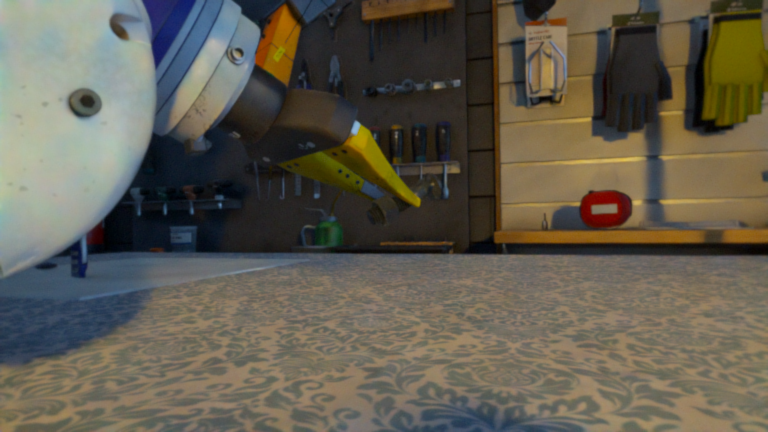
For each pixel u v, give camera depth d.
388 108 1.277
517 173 1.177
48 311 0.346
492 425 0.141
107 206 0.115
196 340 0.252
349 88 1.311
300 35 1.357
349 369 0.198
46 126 0.102
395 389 0.173
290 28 0.350
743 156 1.036
